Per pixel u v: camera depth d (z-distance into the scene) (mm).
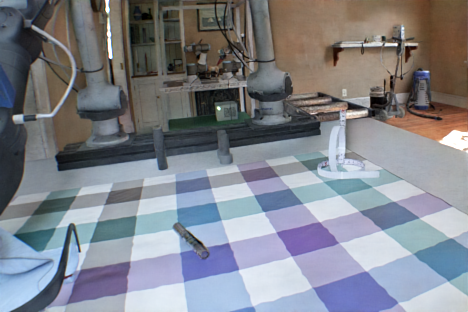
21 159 332
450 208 506
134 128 4132
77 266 343
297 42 4944
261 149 833
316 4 4965
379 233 447
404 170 674
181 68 4335
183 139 787
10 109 310
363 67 5503
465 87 5383
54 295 252
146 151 756
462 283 335
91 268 345
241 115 4143
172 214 494
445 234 435
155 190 582
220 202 540
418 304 309
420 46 5940
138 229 444
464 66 5345
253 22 837
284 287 341
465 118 4699
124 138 748
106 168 690
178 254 392
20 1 374
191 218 486
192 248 393
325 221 483
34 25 389
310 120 959
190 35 4264
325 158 755
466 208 504
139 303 299
